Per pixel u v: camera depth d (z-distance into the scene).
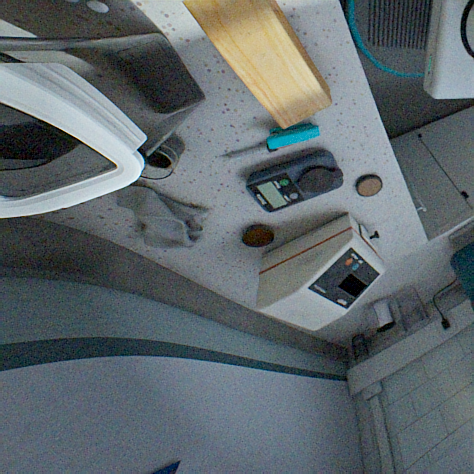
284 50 0.280
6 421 0.235
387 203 0.627
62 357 0.262
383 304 0.854
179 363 0.354
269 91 0.292
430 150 1.314
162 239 0.347
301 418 0.539
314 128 0.405
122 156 0.161
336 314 0.523
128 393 0.293
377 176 0.558
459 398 0.789
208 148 0.352
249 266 0.502
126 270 0.330
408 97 1.502
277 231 0.498
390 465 0.638
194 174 0.357
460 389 0.814
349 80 0.424
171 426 0.318
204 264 0.439
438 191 1.051
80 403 0.264
